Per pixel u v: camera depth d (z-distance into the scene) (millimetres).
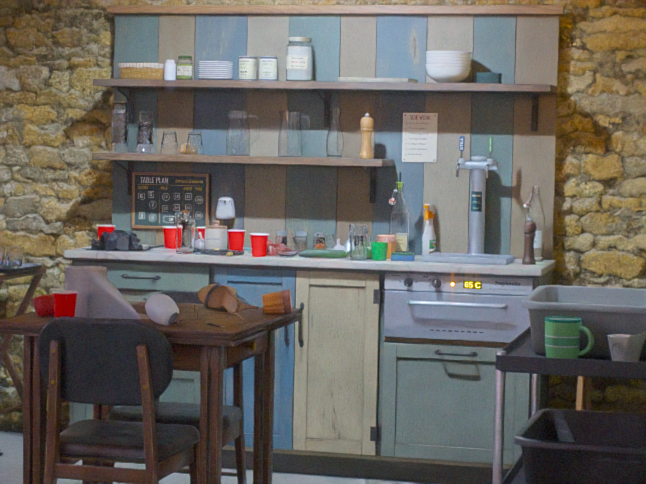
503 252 7087
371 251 6831
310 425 6846
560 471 4235
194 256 6889
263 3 7344
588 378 6908
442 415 6709
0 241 7710
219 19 7339
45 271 7587
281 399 6862
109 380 4973
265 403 5625
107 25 7543
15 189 7693
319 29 7229
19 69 7638
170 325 5121
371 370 6762
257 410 5634
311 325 6822
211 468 5072
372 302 6746
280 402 6864
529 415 6773
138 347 4909
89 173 7589
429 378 6714
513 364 4079
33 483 5219
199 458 5080
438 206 7143
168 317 5078
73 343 4971
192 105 7388
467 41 7075
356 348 6781
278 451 6899
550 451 4232
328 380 6817
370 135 7039
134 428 5251
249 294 6880
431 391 6715
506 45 7037
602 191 7042
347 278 6766
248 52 7314
